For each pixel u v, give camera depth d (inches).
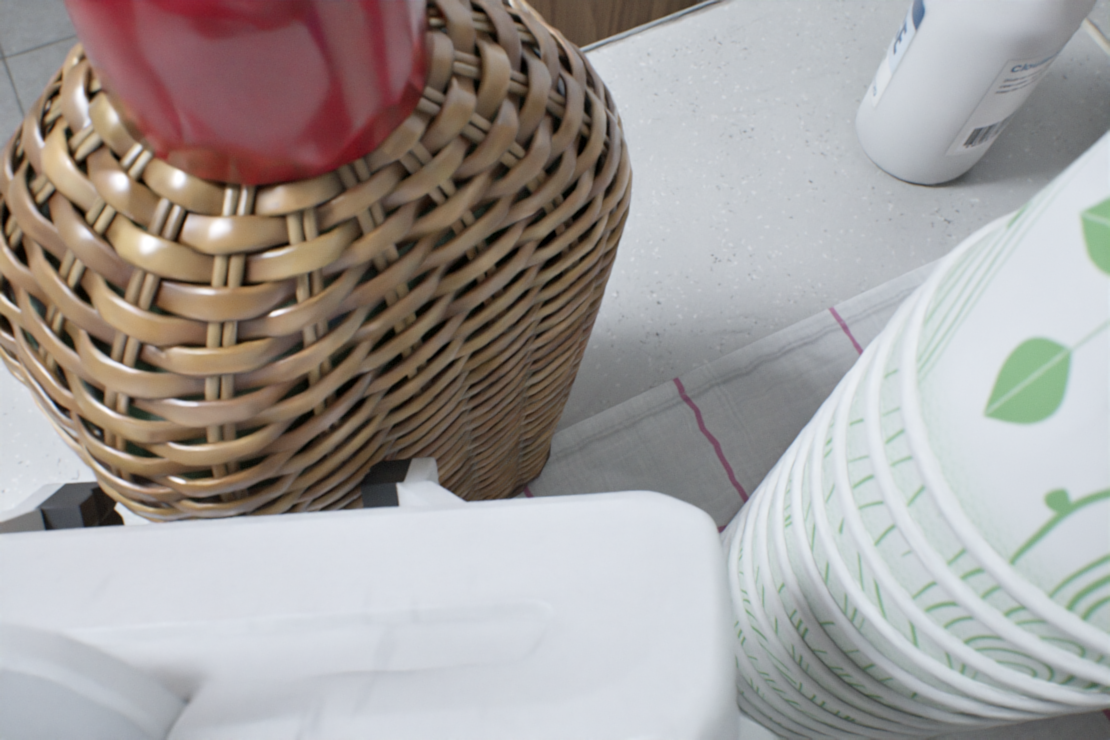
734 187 17.44
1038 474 5.05
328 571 6.01
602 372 15.88
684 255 16.83
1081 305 4.58
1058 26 14.10
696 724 4.46
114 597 5.91
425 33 6.56
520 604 5.52
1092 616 5.37
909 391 5.98
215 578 6.04
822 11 19.18
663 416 15.55
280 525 6.69
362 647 5.35
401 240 7.07
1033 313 4.93
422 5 6.41
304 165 6.34
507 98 7.40
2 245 7.24
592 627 5.17
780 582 9.09
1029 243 5.14
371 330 7.22
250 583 5.94
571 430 15.41
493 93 7.22
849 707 9.34
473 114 7.11
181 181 6.50
